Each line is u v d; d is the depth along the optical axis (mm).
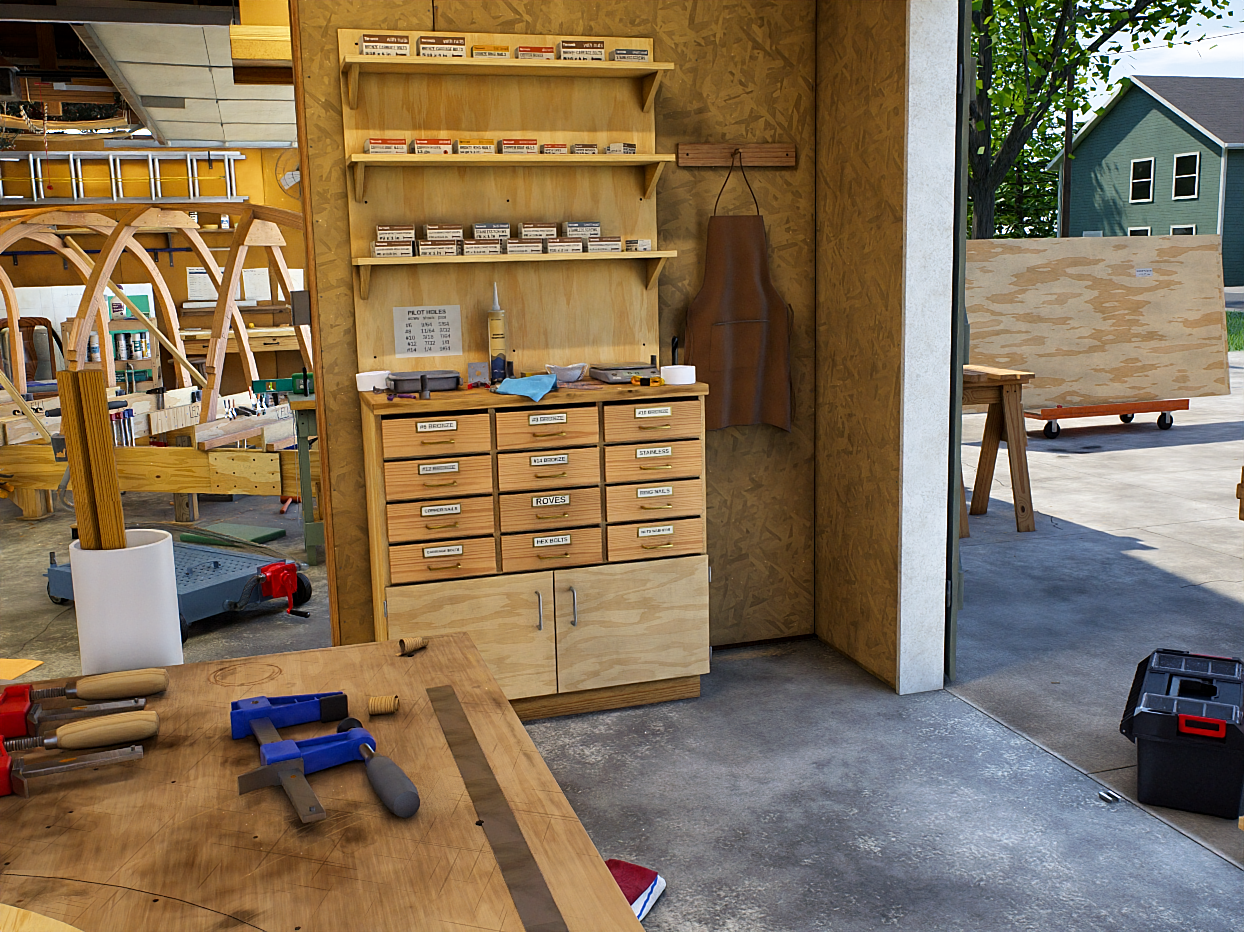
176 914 852
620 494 3359
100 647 1378
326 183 3405
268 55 4130
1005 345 8416
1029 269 8481
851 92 3582
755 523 3973
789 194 3829
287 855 933
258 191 10332
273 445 5998
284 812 1007
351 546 3586
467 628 3285
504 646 3325
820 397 3929
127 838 968
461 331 3571
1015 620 4259
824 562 3989
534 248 3451
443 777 1069
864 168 3540
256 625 4429
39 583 5110
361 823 984
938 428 3466
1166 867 2541
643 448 3357
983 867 2560
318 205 3408
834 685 3663
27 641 4306
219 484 6111
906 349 3396
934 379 3437
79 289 9752
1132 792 2894
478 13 3457
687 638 3488
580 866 906
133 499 6942
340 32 3341
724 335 3727
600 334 3700
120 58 5732
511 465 3252
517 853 925
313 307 3443
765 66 3739
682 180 3716
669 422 3369
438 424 3174
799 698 3563
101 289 6308
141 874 910
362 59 3194
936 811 2822
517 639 3333
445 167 3483
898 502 3493
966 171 3366
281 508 6435
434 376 3341
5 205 9774
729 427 3892
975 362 8343
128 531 1464
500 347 3542
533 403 3237
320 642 4210
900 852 2633
